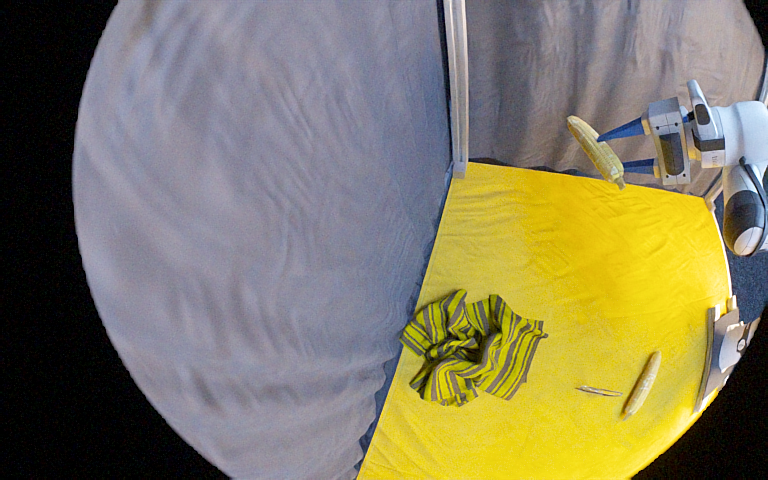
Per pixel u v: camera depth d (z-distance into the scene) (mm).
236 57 74
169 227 51
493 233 553
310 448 85
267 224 107
